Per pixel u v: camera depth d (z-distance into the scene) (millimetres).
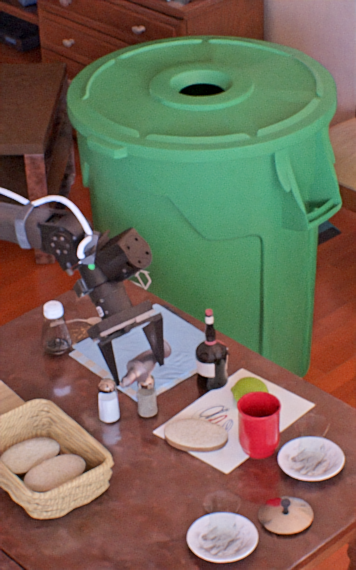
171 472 2433
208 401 2598
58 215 2251
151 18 4419
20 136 4241
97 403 2606
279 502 2329
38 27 5235
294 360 3784
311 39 4479
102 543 2287
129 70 3634
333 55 4435
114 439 2515
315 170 3468
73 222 2221
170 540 2287
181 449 2480
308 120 3351
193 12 4301
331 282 4297
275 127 3314
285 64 3633
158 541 2286
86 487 2343
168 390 2632
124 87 3546
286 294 3614
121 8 4513
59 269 4416
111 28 4596
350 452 2459
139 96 3497
